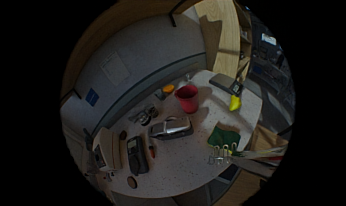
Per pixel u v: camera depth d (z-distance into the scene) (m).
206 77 0.413
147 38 0.237
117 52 0.193
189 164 0.149
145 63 0.340
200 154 0.162
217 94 0.292
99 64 0.150
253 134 0.163
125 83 0.339
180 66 0.479
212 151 0.155
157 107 0.362
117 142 0.252
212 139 0.161
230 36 0.179
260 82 0.991
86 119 0.188
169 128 0.170
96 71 0.156
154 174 0.140
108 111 0.344
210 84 0.354
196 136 0.207
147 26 0.176
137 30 0.168
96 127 0.296
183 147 0.194
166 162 0.170
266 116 0.497
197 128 0.225
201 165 0.136
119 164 0.152
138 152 0.186
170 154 0.188
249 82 1.205
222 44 0.281
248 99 0.204
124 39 0.166
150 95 0.475
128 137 0.280
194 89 0.245
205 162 0.139
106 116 0.347
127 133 0.301
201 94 0.325
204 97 0.307
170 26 0.230
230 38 0.191
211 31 0.254
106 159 0.105
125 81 0.332
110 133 0.239
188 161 0.157
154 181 0.118
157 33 0.239
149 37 0.238
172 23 0.209
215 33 0.246
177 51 0.385
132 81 0.362
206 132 0.204
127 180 0.099
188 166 0.145
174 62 0.434
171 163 0.164
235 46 0.208
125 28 0.116
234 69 0.341
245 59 0.477
